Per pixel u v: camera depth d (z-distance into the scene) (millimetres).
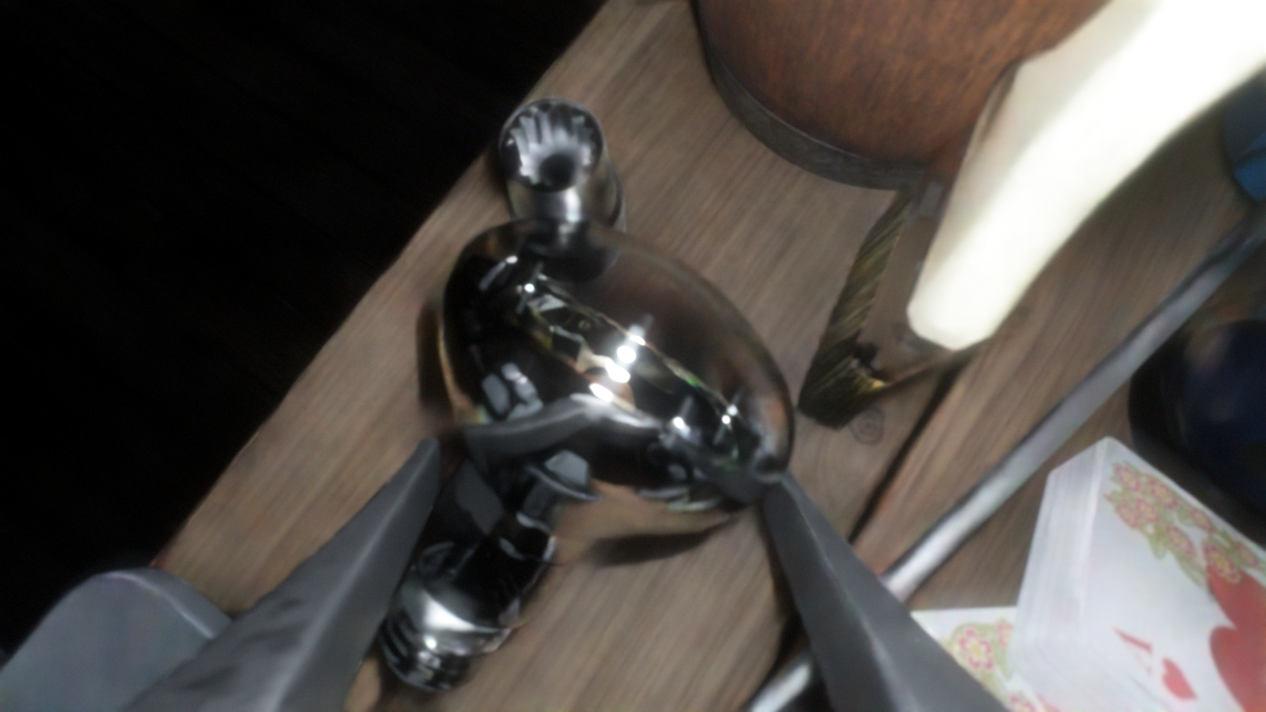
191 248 1169
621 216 164
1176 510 136
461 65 1242
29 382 1119
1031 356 171
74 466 1082
